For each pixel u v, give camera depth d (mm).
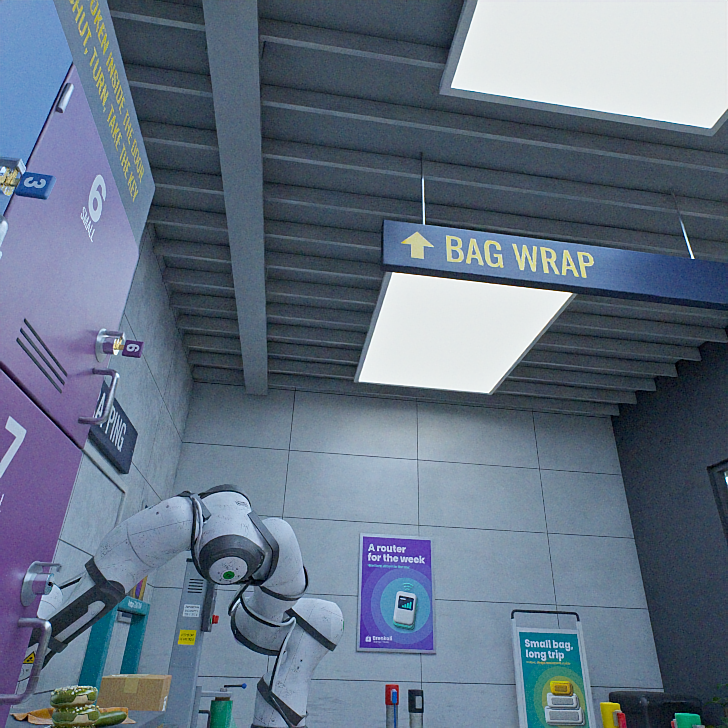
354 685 4197
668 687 4457
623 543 5038
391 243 2480
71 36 758
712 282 2665
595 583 4830
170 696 2796
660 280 2620
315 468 4937
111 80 912
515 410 5517
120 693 2140
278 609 1148
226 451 4889
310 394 5266
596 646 4588
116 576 984
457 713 4212
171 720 2751
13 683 748
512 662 4436
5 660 719
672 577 4531
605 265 2613
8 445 675
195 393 5099
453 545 4801
